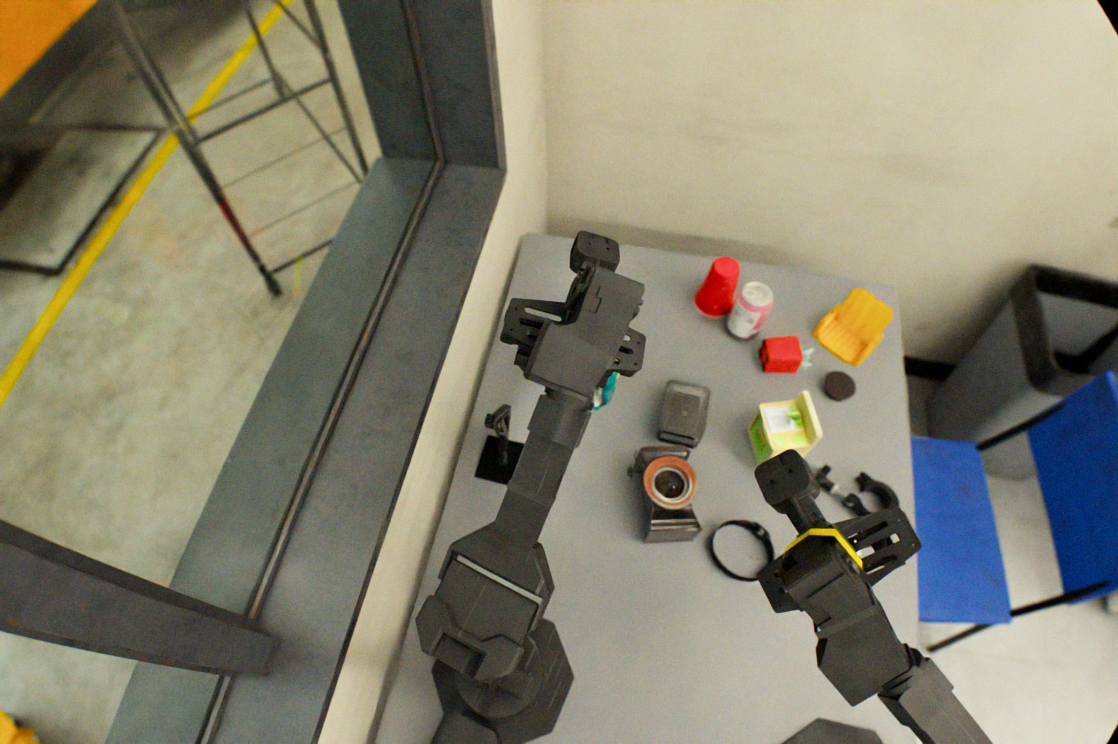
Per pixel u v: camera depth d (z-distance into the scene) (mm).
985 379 1503
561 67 1303
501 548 534
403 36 853
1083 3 841
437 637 523
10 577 325
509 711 807
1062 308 1404
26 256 2537
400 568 926
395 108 988
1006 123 1114
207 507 774
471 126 984
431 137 1021
